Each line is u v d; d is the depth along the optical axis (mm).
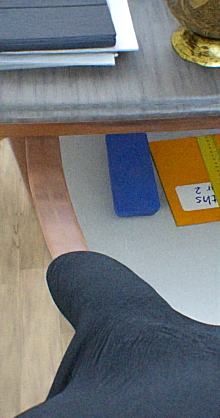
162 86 423
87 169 674
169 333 255
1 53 409
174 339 248
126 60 443
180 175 667
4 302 1013
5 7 419
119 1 461
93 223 616
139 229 610
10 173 1238
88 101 408
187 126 514
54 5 425
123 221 617
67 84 418
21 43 395
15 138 822
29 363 938
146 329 267
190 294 558
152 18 484
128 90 417
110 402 207
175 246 596
